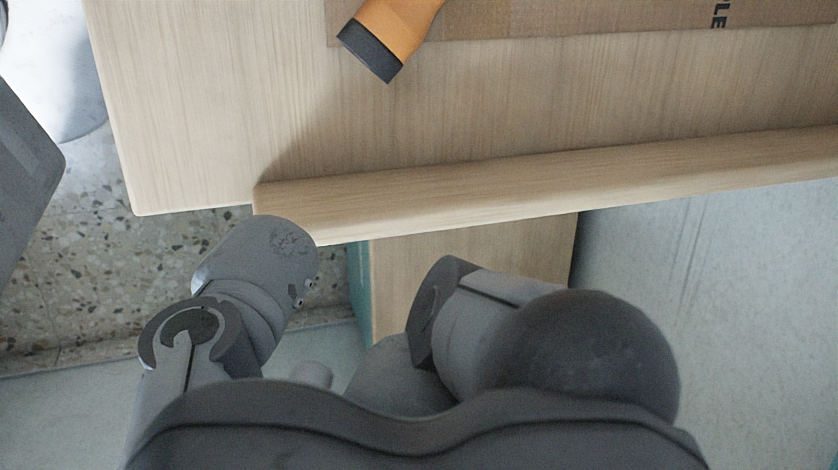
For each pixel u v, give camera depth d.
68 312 1.394
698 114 0.507
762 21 0.476
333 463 0.067
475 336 0.088
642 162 0.463
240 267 0.147
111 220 1.318
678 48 0.470
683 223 0.913
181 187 0.414
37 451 1.176
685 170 0.451
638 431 0.065
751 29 0.481
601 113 0.480
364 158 0.442
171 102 0.386
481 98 0.445
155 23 0.361
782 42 0.495
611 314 0.075
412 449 0.072
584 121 0.479
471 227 1.068
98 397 1.306
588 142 0.490
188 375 0.122
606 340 0.072
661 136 0.507
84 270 1.356
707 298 0.885
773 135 0.520
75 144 1.222
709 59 0.483
